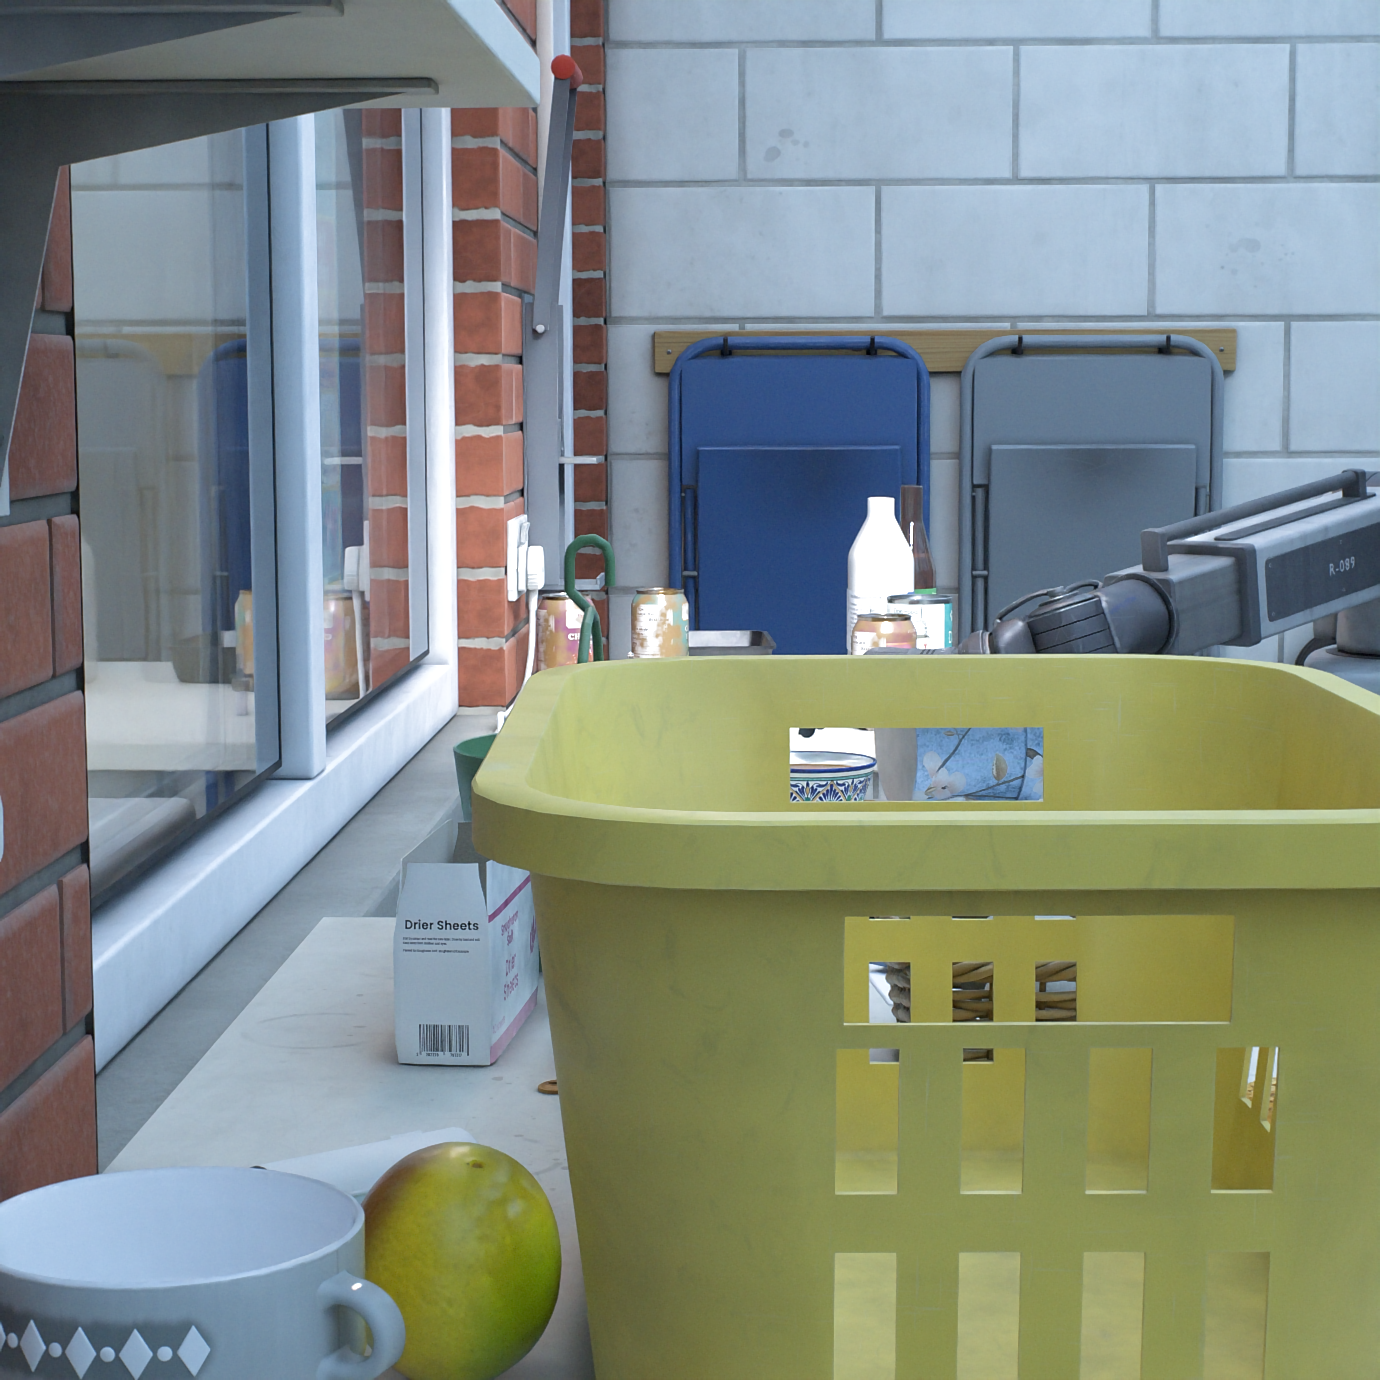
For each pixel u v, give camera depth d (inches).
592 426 177.47
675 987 30.83
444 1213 35.32
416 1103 51.26
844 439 177.83
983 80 177.26
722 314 179.49
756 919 30.41
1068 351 178.24
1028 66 177.06
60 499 45.13
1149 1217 31.16
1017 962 46.92
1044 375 176.92
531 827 30.74
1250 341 178.43
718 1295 31.61
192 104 39.85
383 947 65.45
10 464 41.63
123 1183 35.11
